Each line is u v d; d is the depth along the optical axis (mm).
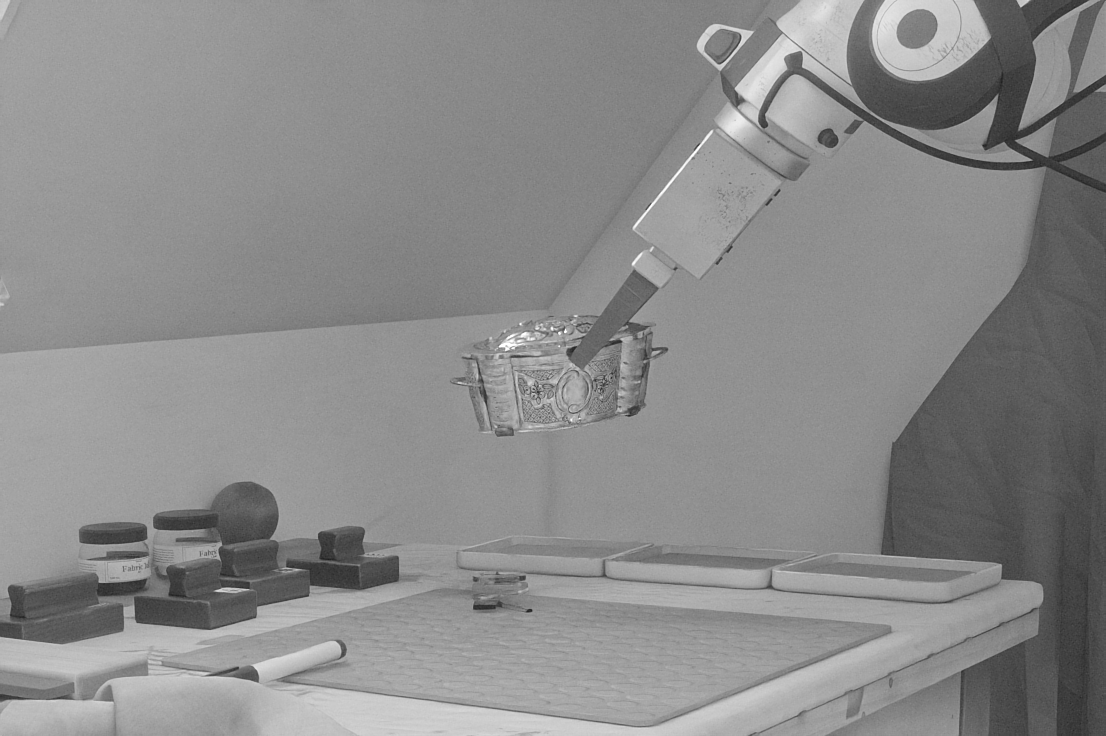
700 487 2461
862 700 1398
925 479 2219
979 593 1612
